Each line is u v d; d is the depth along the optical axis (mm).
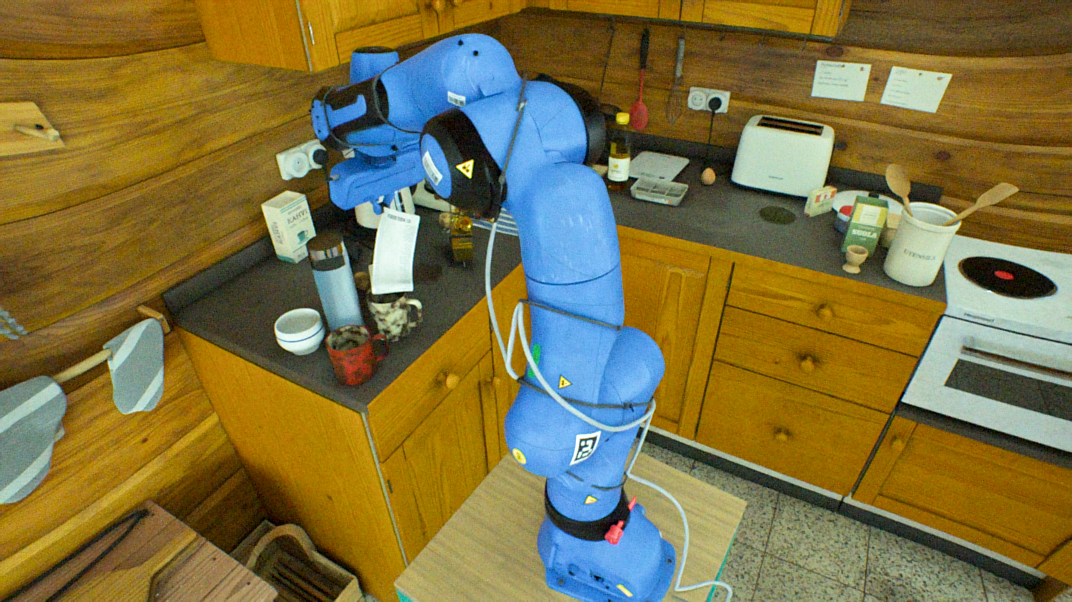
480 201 584
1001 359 1236
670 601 839
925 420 1457
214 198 1295
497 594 849
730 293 1547
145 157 1129
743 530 1824
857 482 1700
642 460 1053
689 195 1750
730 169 1915
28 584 1174
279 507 1616
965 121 1578
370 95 728
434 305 1283
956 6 1466
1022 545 1534
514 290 1451
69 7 983
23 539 1156
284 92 1381
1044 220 1618
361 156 1085
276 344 1172
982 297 1314
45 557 1197
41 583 1188
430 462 1314
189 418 1387
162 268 1235
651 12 1529
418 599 842
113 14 1026
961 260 1443
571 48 2028
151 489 1340
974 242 1529
